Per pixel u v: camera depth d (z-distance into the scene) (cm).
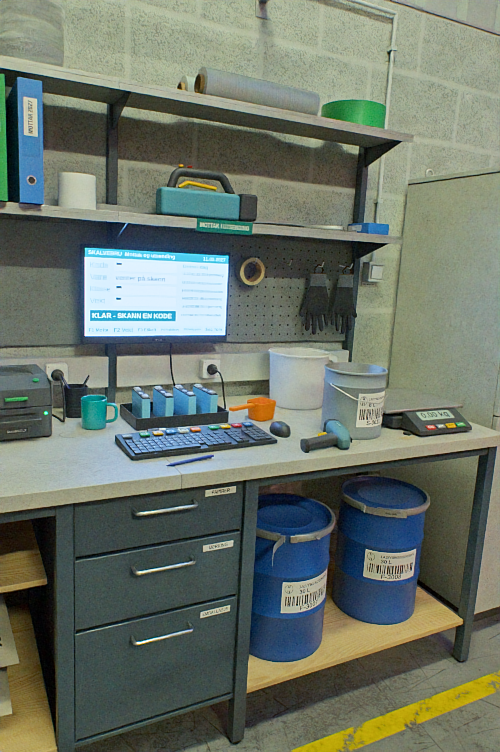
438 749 175.8
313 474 167.6
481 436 192.6
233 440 168.9
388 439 183.6
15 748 147.3
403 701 194.6
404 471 258.4
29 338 193.2
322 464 164.0
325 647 192.8
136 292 195.7
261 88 187.7
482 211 214.9
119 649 150.9
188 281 203.2
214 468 149.7
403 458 177.7
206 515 155.0
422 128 251.1
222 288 209.5
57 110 185.9
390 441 181.6
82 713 149.7
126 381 207.1
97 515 141.1
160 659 157.1
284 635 182.6
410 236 249.5
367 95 235.7
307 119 192.9
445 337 233.6
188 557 155.0
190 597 157.7
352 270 244.7
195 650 161.7
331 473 170.5
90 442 165.3
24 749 147.1
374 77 235.6
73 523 139.1
